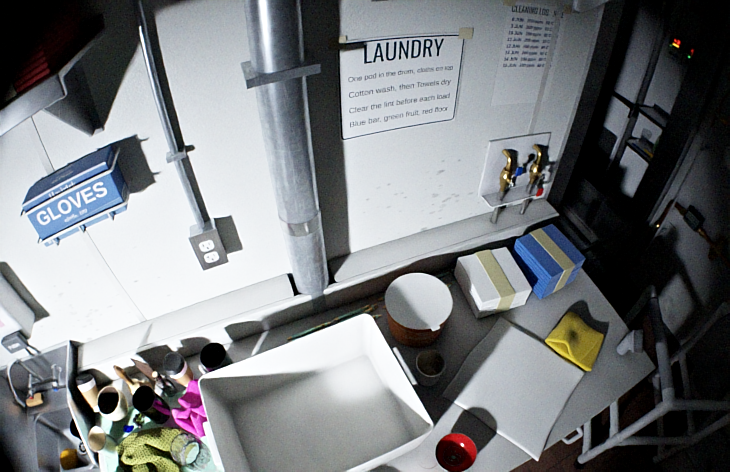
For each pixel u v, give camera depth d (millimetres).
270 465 815
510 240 1260
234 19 527
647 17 1491
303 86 612
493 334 1072
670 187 1798
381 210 1055
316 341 898
